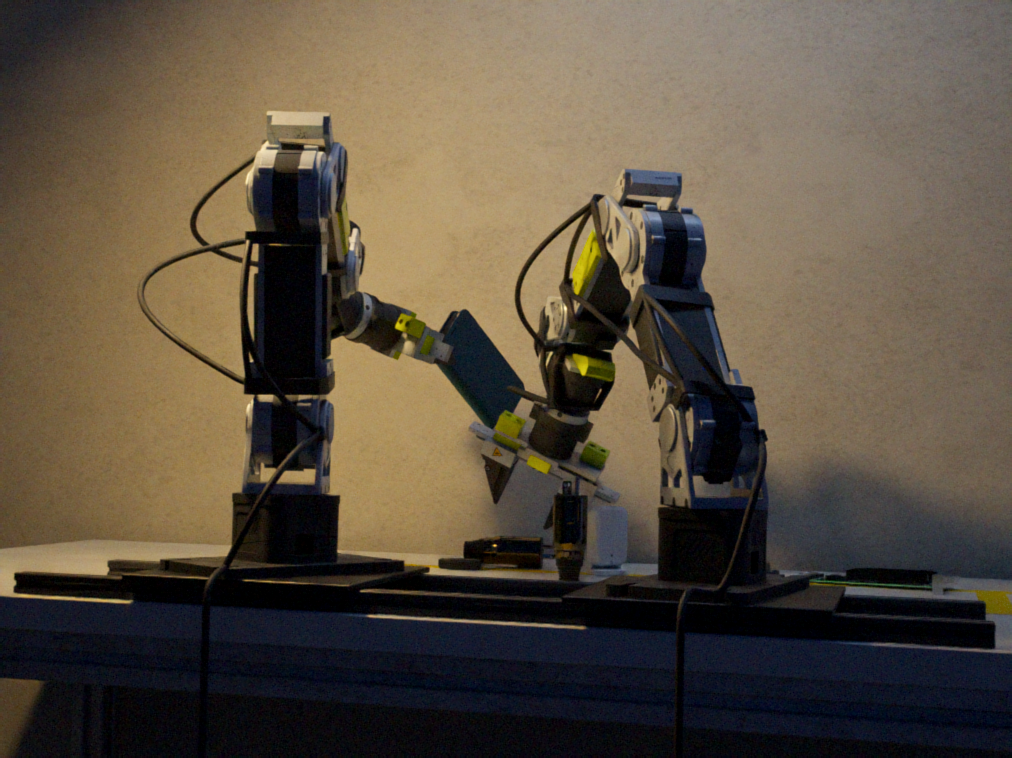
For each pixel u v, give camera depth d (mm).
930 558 1925
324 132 1486
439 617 1316
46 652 1429
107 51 2284
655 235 1462
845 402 1963
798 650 1219
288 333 1463
